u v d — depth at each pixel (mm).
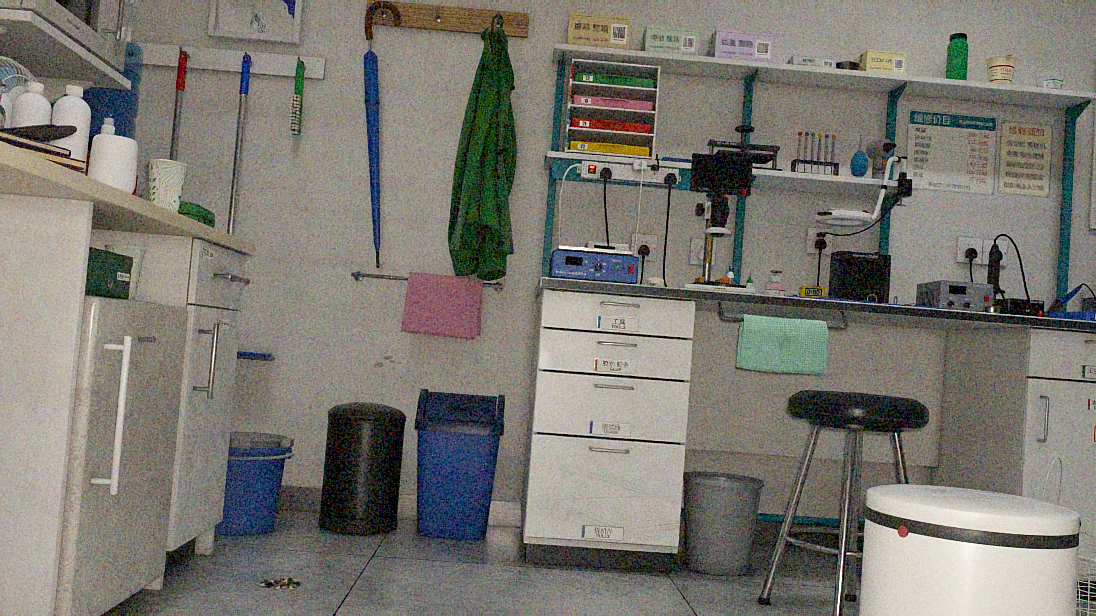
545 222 3086
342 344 3076
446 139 3117
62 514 1545
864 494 3124
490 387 3089
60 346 1542
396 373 3079
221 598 2005
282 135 3096
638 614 2135
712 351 3073
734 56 3018
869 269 2968
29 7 1958
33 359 1540
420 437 2810
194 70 3093
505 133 3035
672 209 3137
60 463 1534
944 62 3195
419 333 3050
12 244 1546
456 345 3090
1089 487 2585
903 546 1169
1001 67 3077
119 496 1724
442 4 3135
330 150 3100
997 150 3190
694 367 3068
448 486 2803
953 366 3034
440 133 3117
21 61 2243
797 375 3081
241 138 3018
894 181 2946
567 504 2527
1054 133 3200
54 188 1433
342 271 3085
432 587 2233
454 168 2991
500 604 2131
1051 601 1115
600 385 2507
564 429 2535
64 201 1552
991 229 3178
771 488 3112
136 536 1822
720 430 3063
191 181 3078
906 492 1218
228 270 2287
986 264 3164
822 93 3174
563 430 2534
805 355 2477
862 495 3123
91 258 1668
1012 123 3192
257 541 2571
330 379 3070
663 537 2533
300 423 3060
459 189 3000
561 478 2529
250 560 2354
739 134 3157
